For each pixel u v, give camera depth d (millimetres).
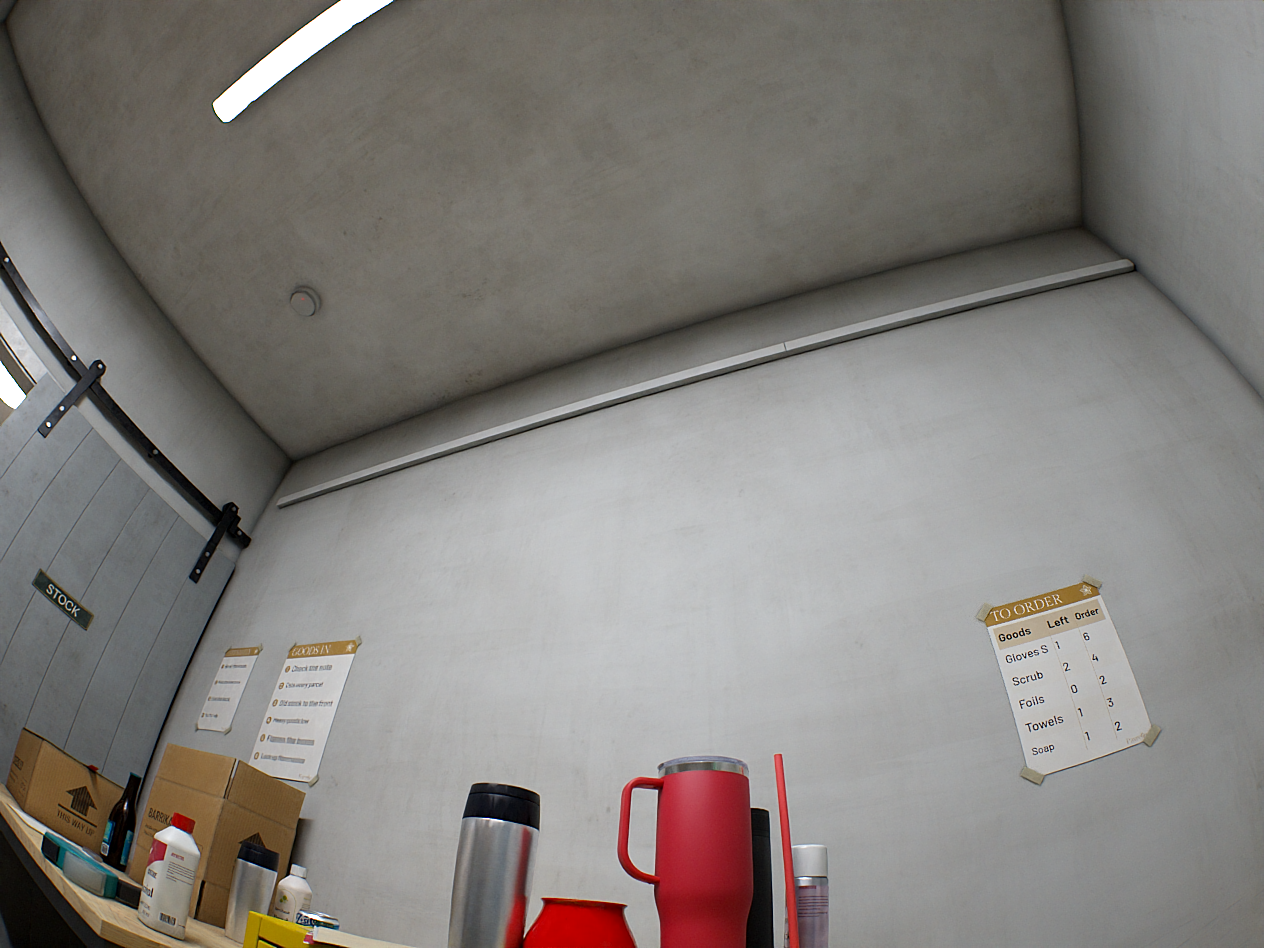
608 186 1541
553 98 1365
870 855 677
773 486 1244
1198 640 644
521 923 436
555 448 1646
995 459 1059
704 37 1241
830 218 1570
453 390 2071
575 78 1327
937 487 1074
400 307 1828
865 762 779
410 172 1506
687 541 1228
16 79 940
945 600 909
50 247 1296
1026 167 1381
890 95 1301
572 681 1082
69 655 1162
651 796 864
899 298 1546
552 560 1337
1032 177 1399
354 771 1090
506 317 1853
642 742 941
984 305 1387
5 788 685
